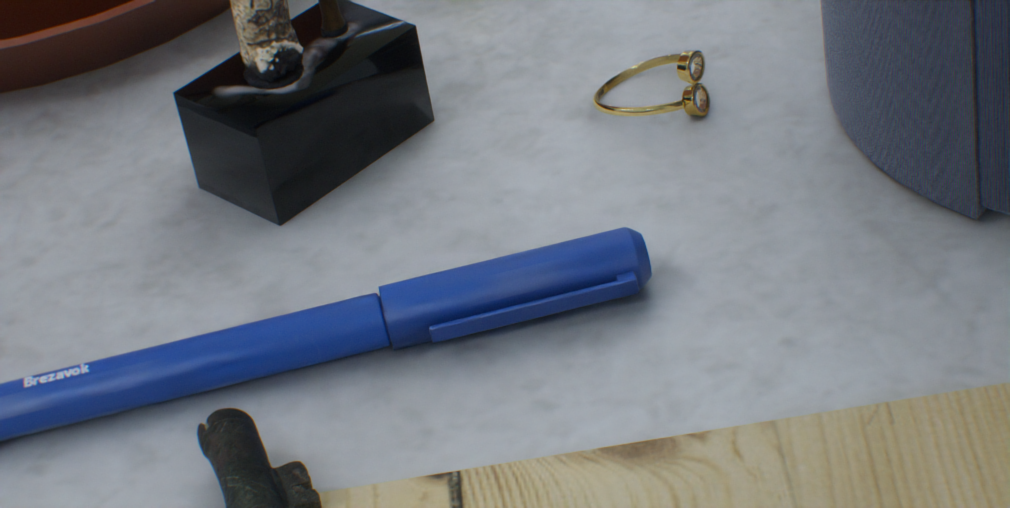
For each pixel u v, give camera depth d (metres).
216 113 0.386
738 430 0.331
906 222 0.367
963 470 0.317
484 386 0.349
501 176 0.394
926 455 0.321
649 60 0.413
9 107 0.438
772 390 0.338
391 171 0.401
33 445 0.353
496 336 0.358
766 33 0.420
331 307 0.355
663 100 0.406
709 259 0.367
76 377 0.351
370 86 0.397
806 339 0.347
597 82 0.414
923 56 0.352
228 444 0.330
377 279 0.375
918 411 0.328
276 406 0.352
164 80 0.438
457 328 0.352
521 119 0.408
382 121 0.402
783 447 0.326
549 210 0.384
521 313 0.353
